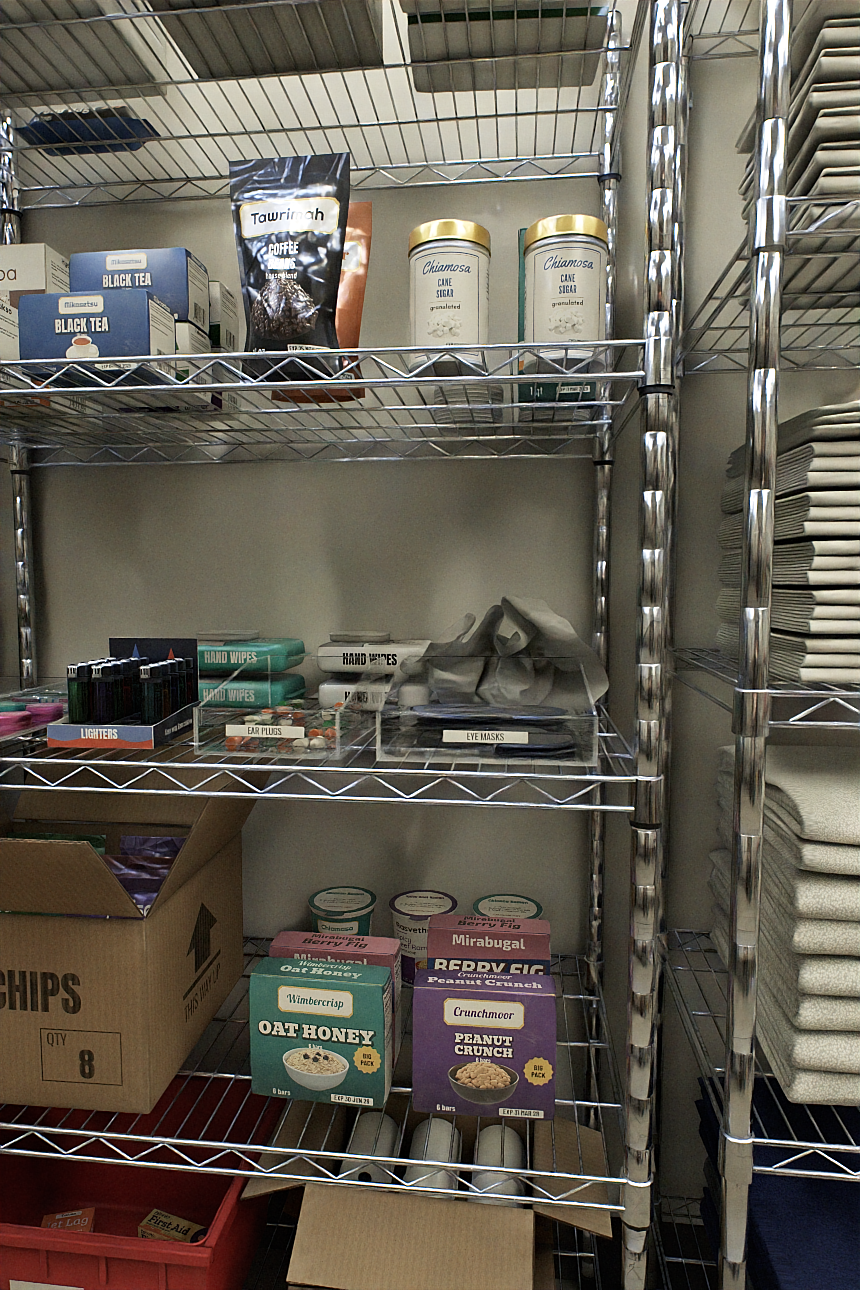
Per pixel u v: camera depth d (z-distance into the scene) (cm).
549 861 118.1
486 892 119.6
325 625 119.4
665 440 67.6
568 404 89.7
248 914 124.5
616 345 67.6
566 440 113.1
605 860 117.1
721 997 116.6
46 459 121.0
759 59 65.3
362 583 118.2
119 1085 82.0
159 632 122.6
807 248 75.3
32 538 123.9
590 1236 115.1
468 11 83.0
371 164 113.3
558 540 114.3
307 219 77.8
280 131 102.1
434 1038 81.6
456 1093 81.8
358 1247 84.8
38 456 122.7
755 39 106.1
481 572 116.0
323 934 93.8
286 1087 84.4
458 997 81.0
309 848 122.4
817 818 74.2
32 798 114.5
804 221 71.5
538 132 110.3
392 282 114.2
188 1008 91.8
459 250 73.8
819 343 108.1
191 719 91.8
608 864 117.1
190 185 116.6
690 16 97.5
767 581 67.5
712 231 108.6
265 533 119.4
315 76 113.3
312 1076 83.8
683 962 116.9
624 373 67.6
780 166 64.8
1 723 89.3
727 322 109.3
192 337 87.7
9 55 88.5
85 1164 116.8
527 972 94.4
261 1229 110.0
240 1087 113.9
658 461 67.7
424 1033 81.7
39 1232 87.8
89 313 77.9
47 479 122.8
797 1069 76.5
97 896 77.4
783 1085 77.7
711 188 108.2
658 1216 116.2
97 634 123.8
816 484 72.2
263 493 118.9
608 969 118.3
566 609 114.9
